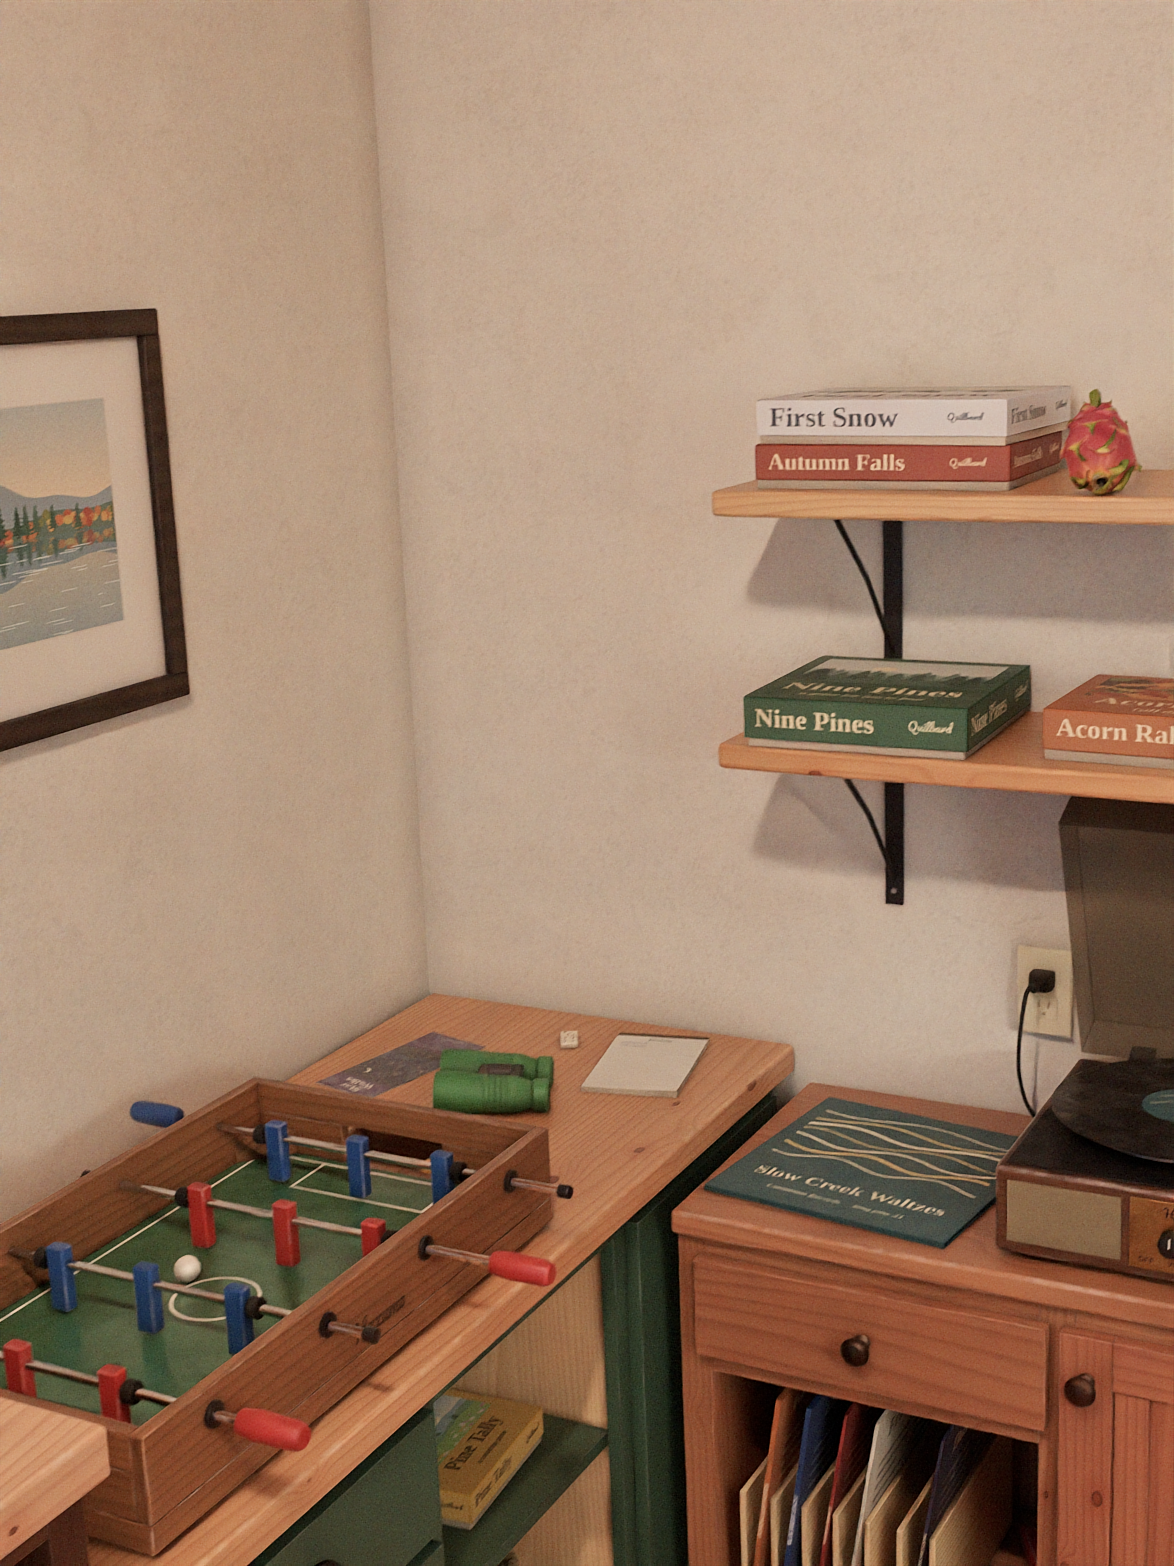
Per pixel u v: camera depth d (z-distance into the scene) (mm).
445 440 2905
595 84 2681
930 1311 2339
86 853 2433
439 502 2932
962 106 2472
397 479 2953
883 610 2661
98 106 2357
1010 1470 2770
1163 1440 2249
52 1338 2050
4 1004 2331
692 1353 2527
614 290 2734
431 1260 2100
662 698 2838
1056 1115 2351
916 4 2470
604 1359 2529
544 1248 2277
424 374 2896
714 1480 2555
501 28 2724
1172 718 2262
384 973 3020
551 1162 2497
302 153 2700
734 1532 2682
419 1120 2366
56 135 2301
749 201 2621
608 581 2836
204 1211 2206
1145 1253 2233
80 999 2443
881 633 2669
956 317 2532
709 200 2645
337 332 2798
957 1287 2318
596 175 2709
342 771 2887
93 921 2453
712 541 2750
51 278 2311
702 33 2600
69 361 2331
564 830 2959
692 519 2757
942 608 2624
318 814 2843
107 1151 2506
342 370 2815
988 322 2515
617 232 2714
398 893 3037
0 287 2244
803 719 2425
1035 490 2284
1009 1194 2292
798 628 2721
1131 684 2440
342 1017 2932
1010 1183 2288
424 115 2805
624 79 2661
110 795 2463
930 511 2291
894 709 2373
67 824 2401
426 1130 2364
